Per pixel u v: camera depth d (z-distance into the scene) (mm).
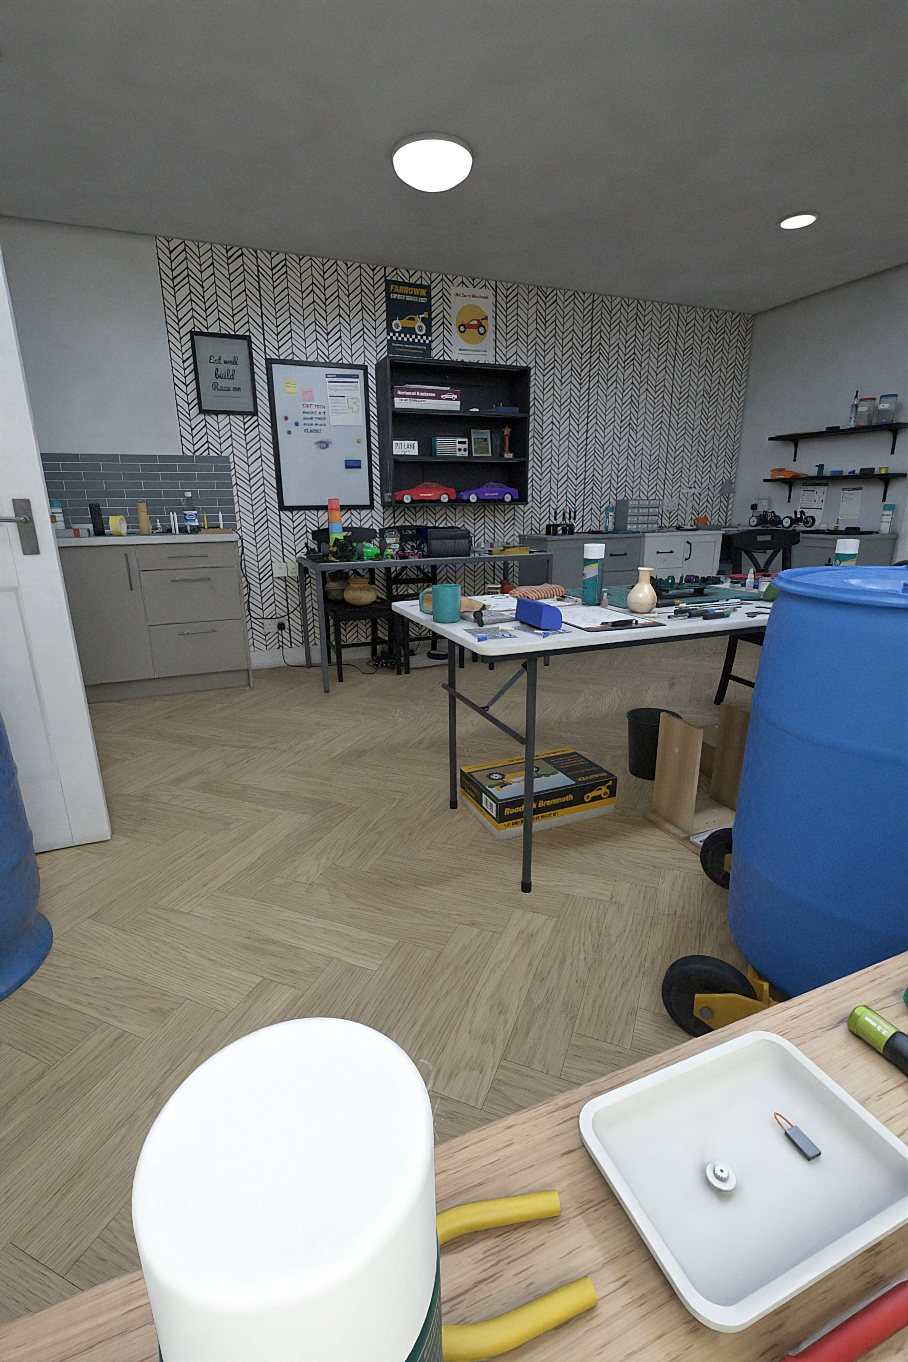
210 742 2870
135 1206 116
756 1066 349
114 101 2231
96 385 3424
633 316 4526
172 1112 134
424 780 2451
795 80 2162
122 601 3326
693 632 1606
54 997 1388
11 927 1392
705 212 3148
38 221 3157
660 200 3016
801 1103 330
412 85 2164
